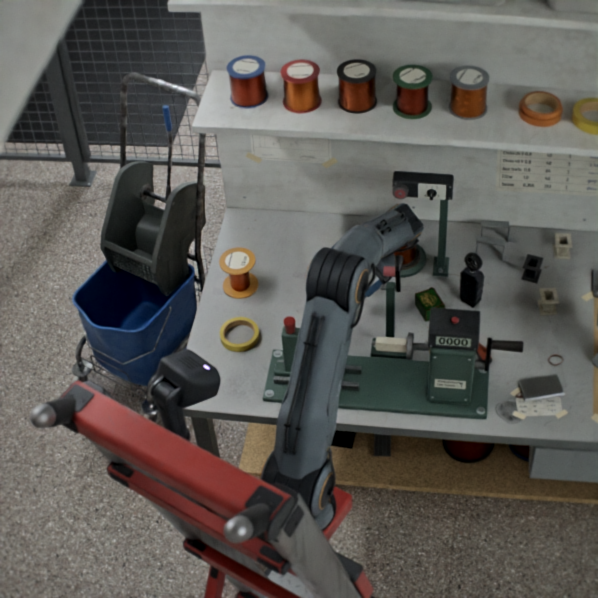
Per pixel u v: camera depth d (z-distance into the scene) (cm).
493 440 241.9
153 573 321.3
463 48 248.0
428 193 255.7
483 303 267.8
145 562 324.0
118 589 317.8
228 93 256.3
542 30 240.6
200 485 158.8
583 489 309.6
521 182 274.7
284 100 252.3
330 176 283.6
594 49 241.8
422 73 242.4
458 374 237.1
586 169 268.0
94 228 428.1
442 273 274.0
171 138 335.0
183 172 448.2
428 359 256.7
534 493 310.0
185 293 350.0
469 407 244.6
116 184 337.4
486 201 281.6
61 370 378.5
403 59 253.0
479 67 243.2
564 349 256.2
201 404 251.3
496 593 310.1
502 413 244.5
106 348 346.8
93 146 464.3
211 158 453.3
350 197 288.0
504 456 319.7
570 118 243.3
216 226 424.5
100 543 329.3
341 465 321.2
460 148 270.1
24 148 467.1
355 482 317.0
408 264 275.3
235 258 270.5
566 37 240.8
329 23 248.7
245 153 282.1
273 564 173.2
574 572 312.7
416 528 327.4
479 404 245.0
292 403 207.1
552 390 246.8
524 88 251.8
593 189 272.2
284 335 241.9
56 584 319.6
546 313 264.1
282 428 210.0
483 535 324.1
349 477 318.1
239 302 272.7
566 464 249.7
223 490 157.8
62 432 359.7
